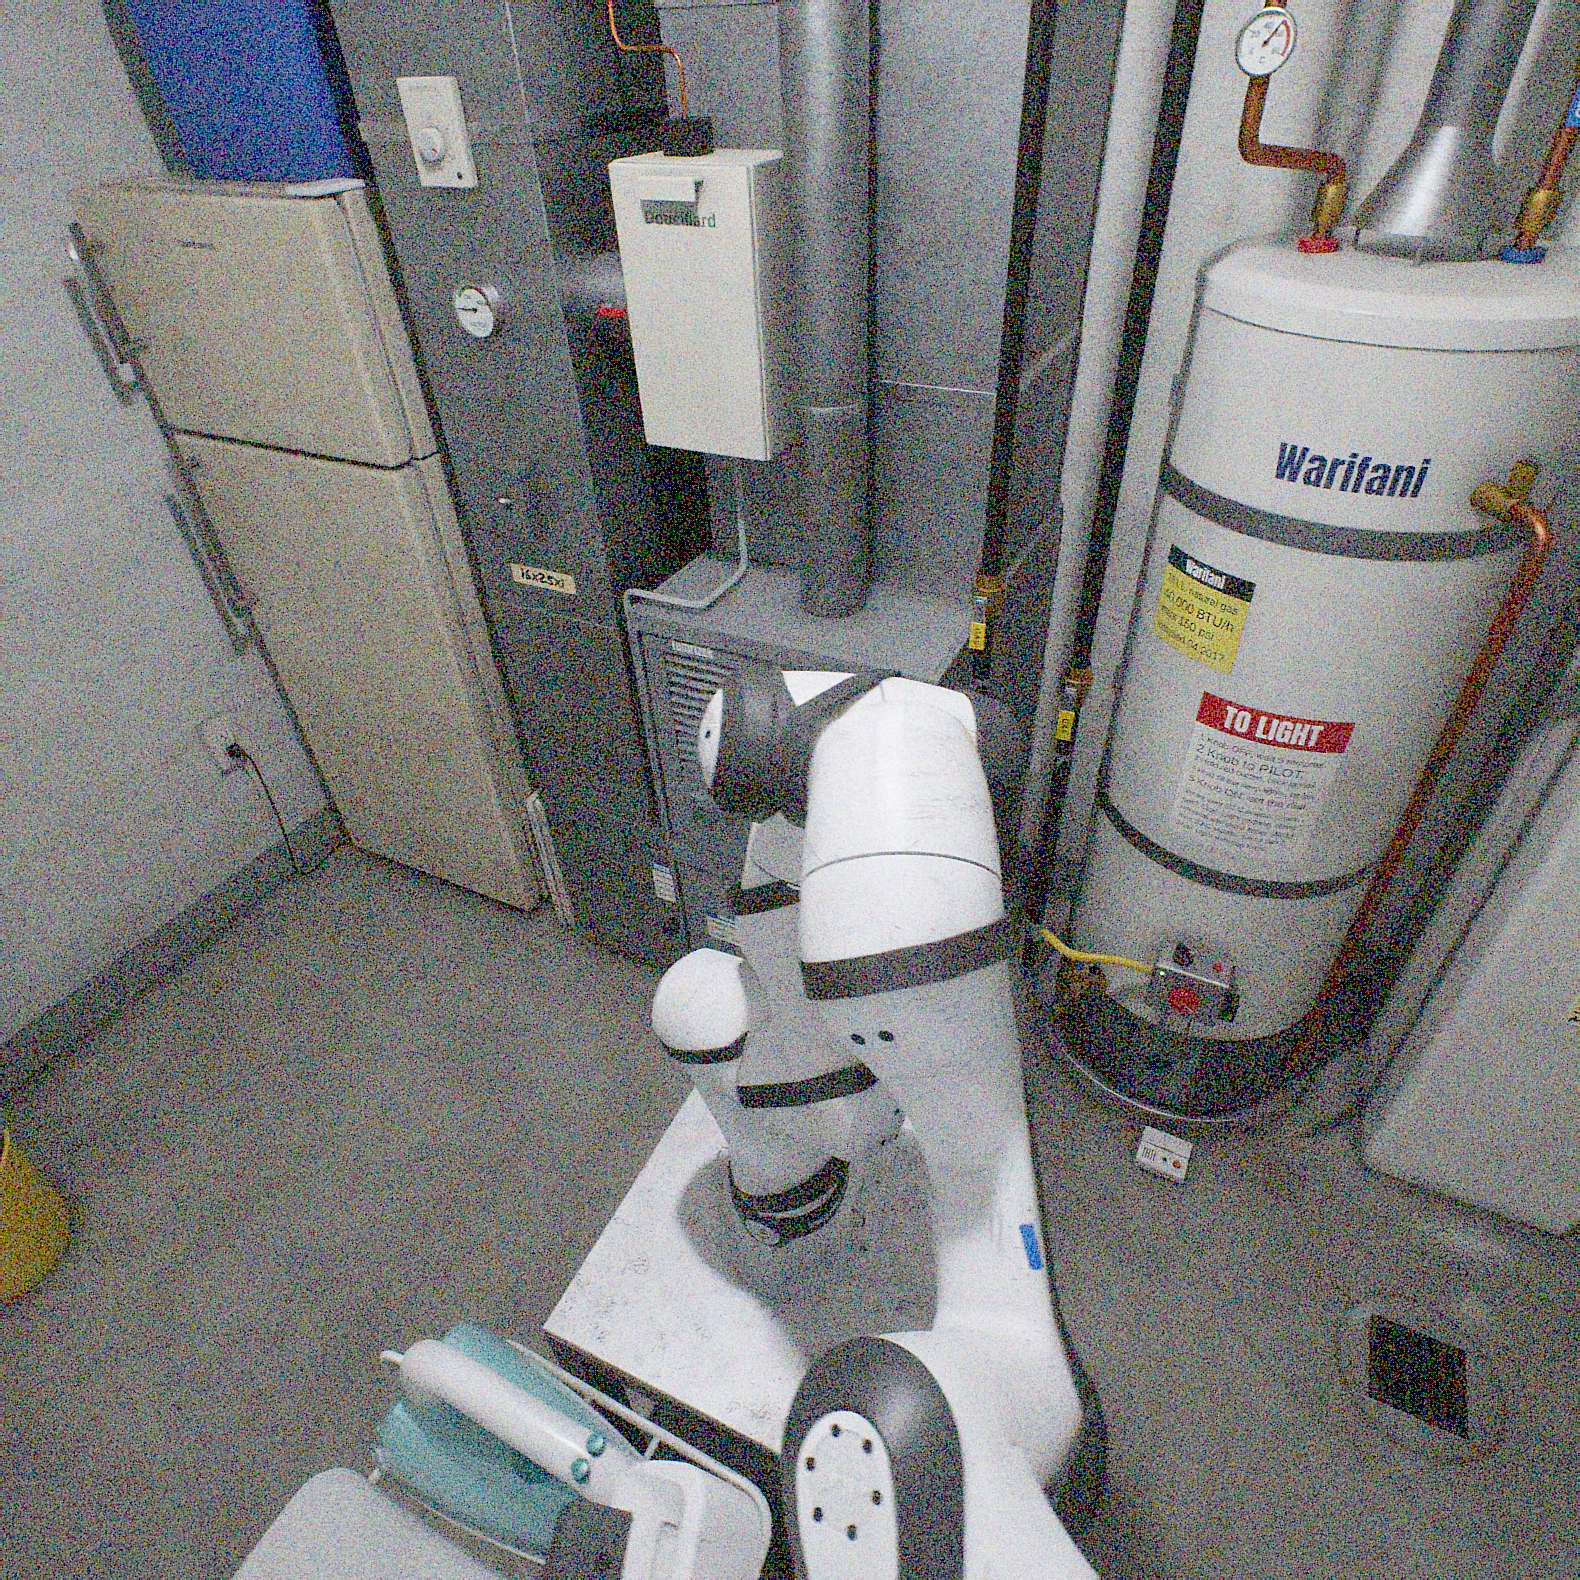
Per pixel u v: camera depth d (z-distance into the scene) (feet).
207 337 5.492
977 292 4.121
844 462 4.415
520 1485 2.199
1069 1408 1.478
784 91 3.616
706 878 6.118
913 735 1.680
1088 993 6.218
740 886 2.705
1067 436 5.810
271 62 4.761
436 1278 5.592
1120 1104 6.210
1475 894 5.202
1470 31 3.326
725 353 4.233
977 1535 1.176
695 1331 3.209
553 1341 3.266
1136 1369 5.104
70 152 5.633
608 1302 3.291
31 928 6.548
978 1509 1.190
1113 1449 4.824
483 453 5.092
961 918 1.536
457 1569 2.225
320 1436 4.978
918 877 1.542
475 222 4.309
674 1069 6.664
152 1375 5.232
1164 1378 5.067
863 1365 1.306
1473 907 5.174
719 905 6.225
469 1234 5.791
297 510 6.040
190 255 5.179
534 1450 2.073
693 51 4.073
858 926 1.534
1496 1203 5.638
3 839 6.251
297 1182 6.090
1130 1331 5.252
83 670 6.423
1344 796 4.558
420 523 5.706
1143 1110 6.124
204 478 6.281
